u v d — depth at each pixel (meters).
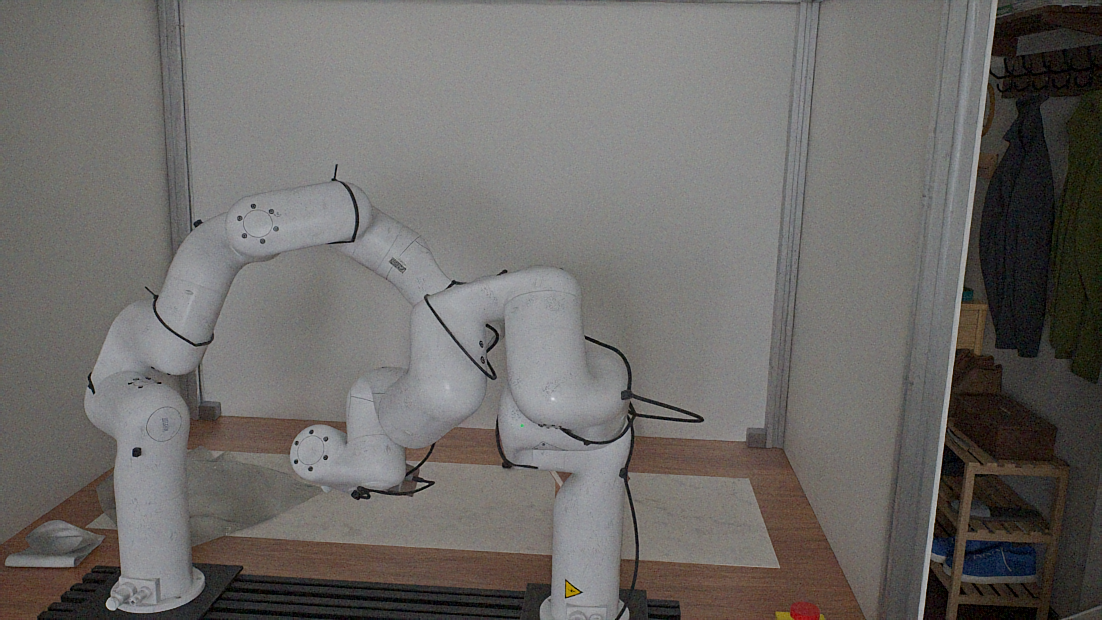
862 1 1.579
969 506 2.755
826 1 1.863
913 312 1.122
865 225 1.502
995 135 3.346
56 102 1.679
